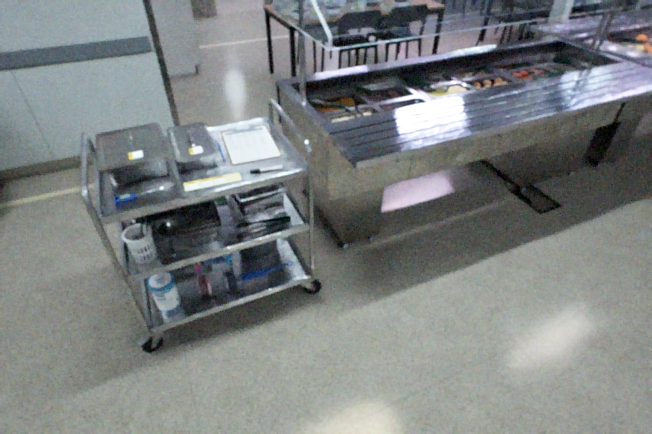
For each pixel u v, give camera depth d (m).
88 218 2.760
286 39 5.873
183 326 2.098
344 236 2.451
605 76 2.488
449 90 2.558
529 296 2.261
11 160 3.021
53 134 3.037
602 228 2.708
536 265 2.444
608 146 3.137
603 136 3.152
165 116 3.305
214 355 1.971
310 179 1.755
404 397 1.816
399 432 1.700
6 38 2.597
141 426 1.714
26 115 2.892
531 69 2.847
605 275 2.385
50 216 2.774
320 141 2.053
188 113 4.003
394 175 2.284
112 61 2.919
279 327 2.096
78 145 3.156
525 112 2.086
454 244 2.581
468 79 2.676
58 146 3.100
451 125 1.980
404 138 1.878
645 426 1.724
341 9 4.202
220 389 1.840
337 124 1.981
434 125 1.967
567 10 3.911
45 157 3.107
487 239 2.619
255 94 4.365
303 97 2.143
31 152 3.046
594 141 3.228
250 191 1.961
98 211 1.485
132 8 2.784
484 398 1.814
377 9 4.023
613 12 2.753
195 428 1.709
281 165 1.753
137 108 3.178
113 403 1.788
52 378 1.876
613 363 1.949
